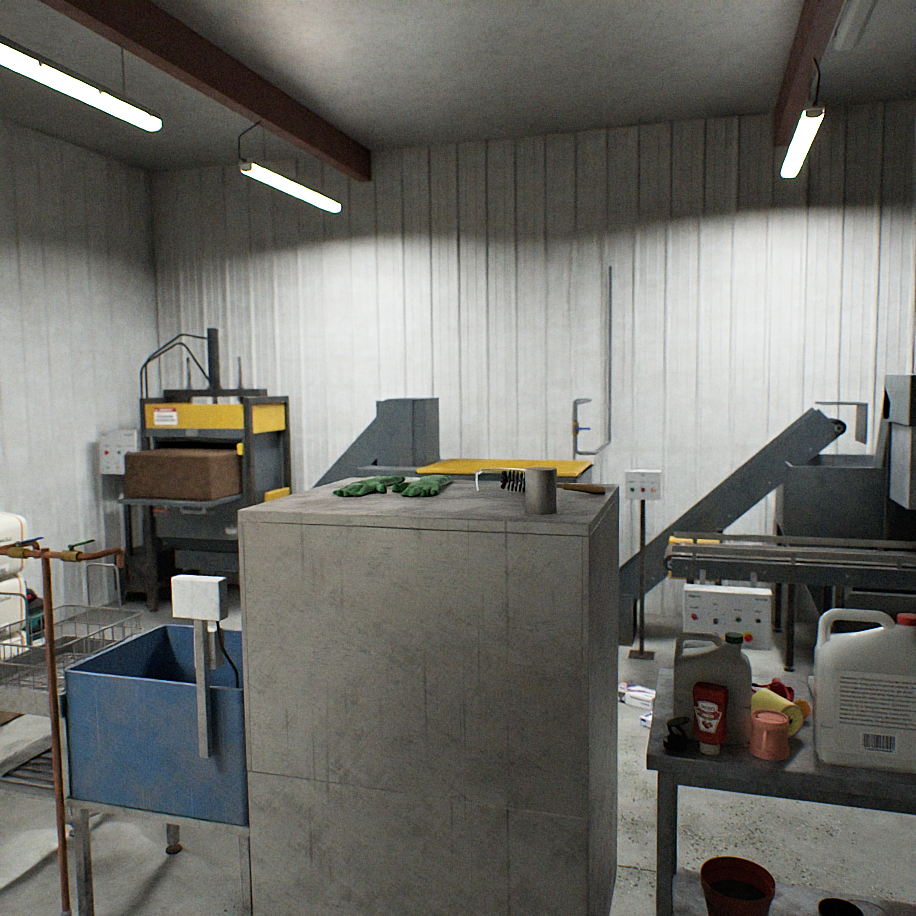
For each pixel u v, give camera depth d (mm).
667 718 2203
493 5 3959
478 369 6379
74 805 2599
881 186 5461
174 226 7037
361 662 2062
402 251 6453
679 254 5874
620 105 5439
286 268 6771
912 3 3991
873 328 5544
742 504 5148
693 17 4118
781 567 4277
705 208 5799
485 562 1945
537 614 1919
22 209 5725
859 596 4260
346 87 5044
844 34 2962
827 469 4707
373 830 2096
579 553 1878
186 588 2346
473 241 6300
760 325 5765
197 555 6353
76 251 6224
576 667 1904
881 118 5419
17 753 2955
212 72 4360
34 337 5844
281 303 6813
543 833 1964
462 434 6464
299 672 2116
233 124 5744
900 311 5506
